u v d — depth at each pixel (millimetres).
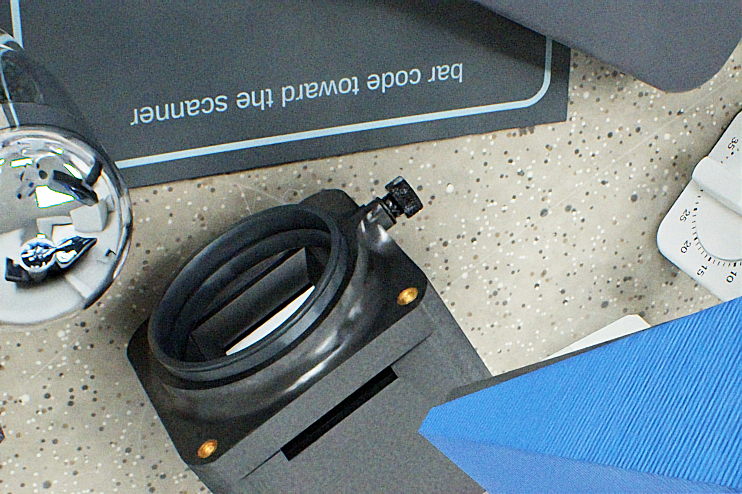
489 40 506
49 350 491
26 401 497
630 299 593
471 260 550
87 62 447
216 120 476
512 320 572
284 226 483
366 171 513
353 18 480
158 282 498
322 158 503
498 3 462
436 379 453
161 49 456
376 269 456
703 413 62
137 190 478
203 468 436
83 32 442
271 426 436
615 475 67
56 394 501
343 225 466
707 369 65
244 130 483
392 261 459
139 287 495
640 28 490
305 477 449
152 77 459
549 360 82
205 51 463
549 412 75
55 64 443
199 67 465
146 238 488
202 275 487
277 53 474
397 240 532
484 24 502
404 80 499
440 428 86
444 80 506
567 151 545
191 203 489
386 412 451
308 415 440
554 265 568
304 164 501
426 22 492
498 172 536
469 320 563
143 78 458
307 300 437
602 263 578
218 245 486
